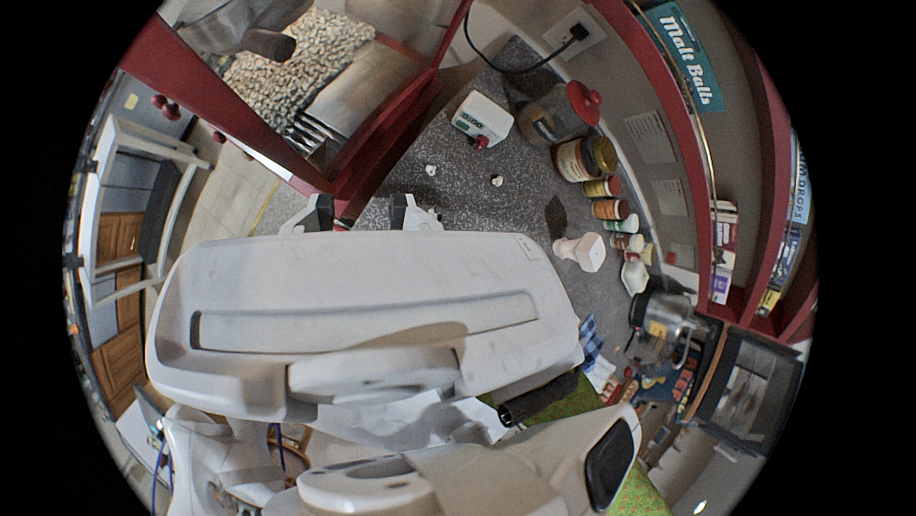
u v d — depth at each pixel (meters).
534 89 0.345
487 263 0.096
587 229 0.479
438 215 0.367
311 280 0.068
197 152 0.694
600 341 0.543
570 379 0.079
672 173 0.259
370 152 0.413
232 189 0.880
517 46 0.261
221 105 0.051
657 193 0.337
